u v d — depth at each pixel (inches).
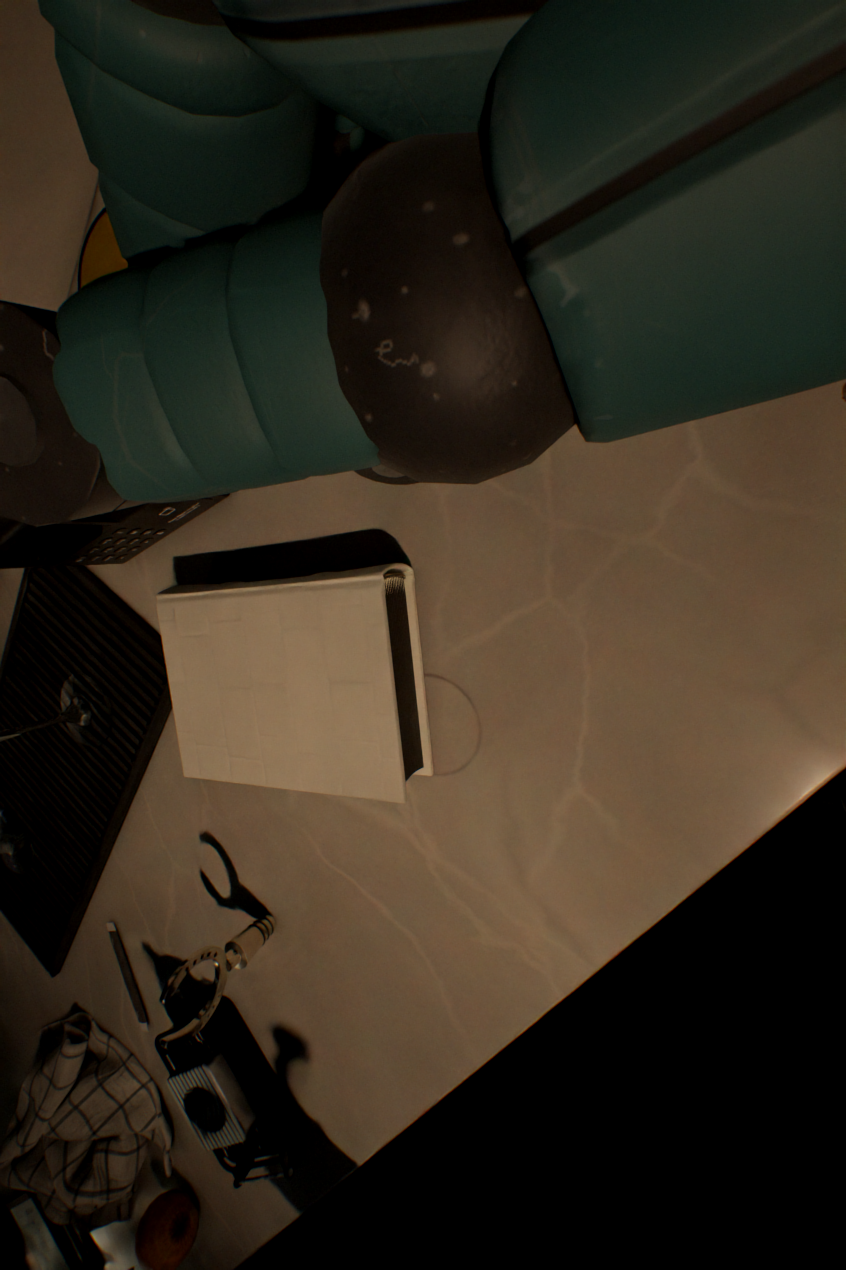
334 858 15.07
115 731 17.98
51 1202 21.04
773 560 9.51
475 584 12.00
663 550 10.25
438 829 13.43
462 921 13.54
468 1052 14.10
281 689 12.75
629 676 10.87
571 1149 54.77
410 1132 64.09
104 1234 24.76
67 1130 20.78
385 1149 66.35
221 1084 16.66
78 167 14.36
